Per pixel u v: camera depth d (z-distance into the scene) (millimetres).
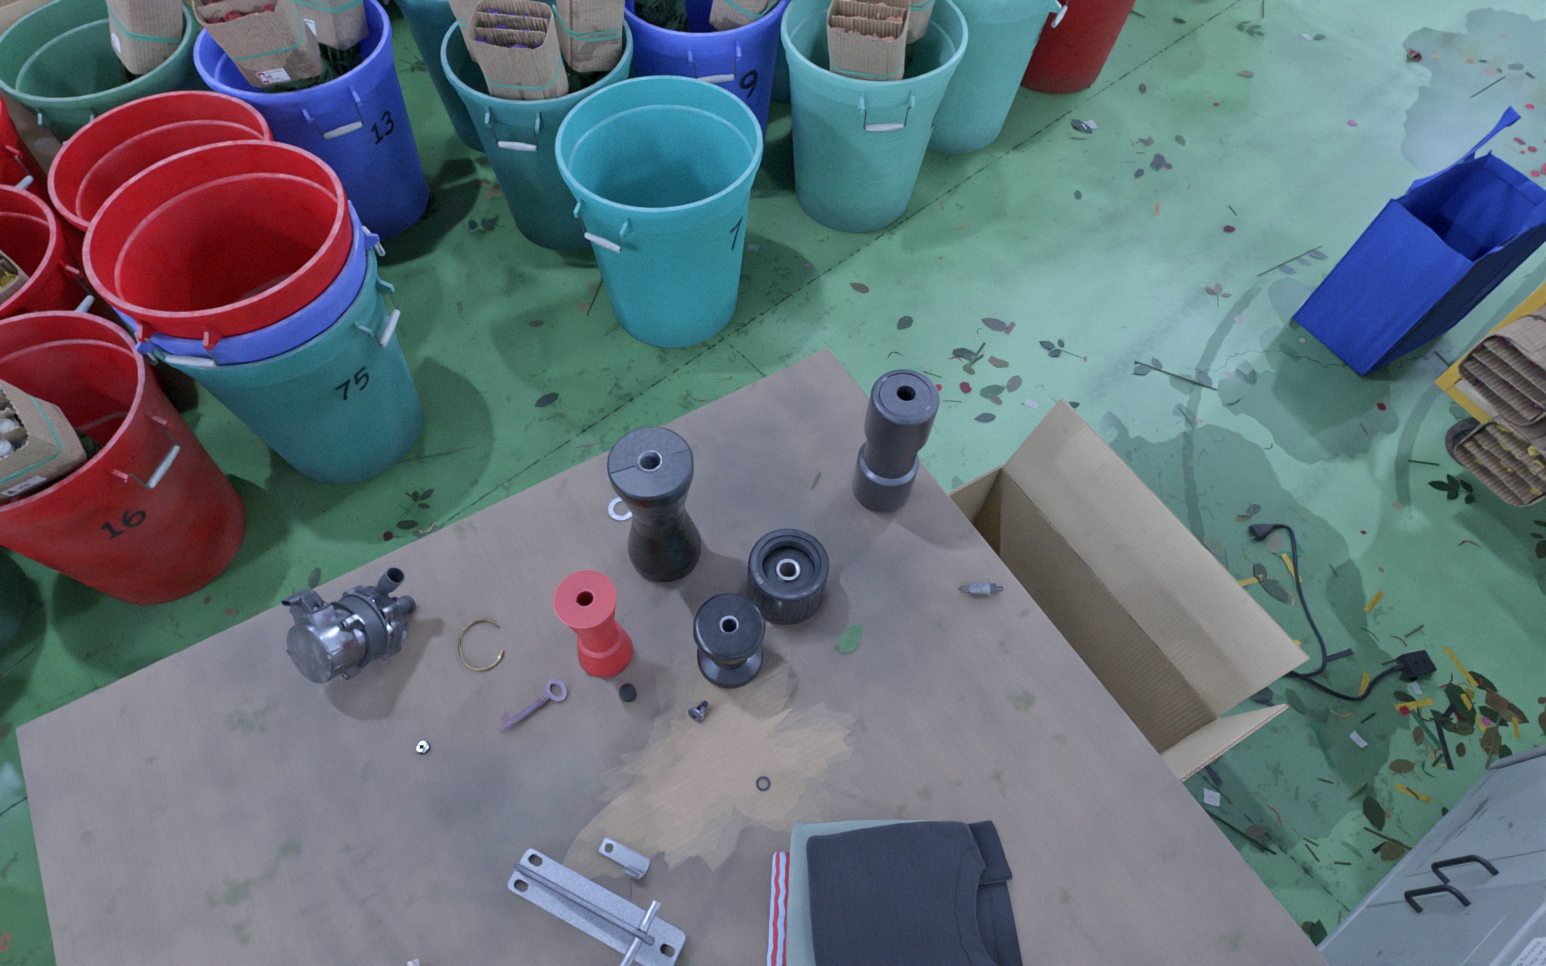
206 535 1791
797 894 852
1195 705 1222
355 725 961
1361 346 2124
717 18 2122
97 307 1850
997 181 2514
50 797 922
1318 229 2422
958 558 1066
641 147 2084
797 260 2356
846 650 1004
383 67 2055
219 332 1482
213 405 2110
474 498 1983
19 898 1568
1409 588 1881
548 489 1112
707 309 2103
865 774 937
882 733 959
